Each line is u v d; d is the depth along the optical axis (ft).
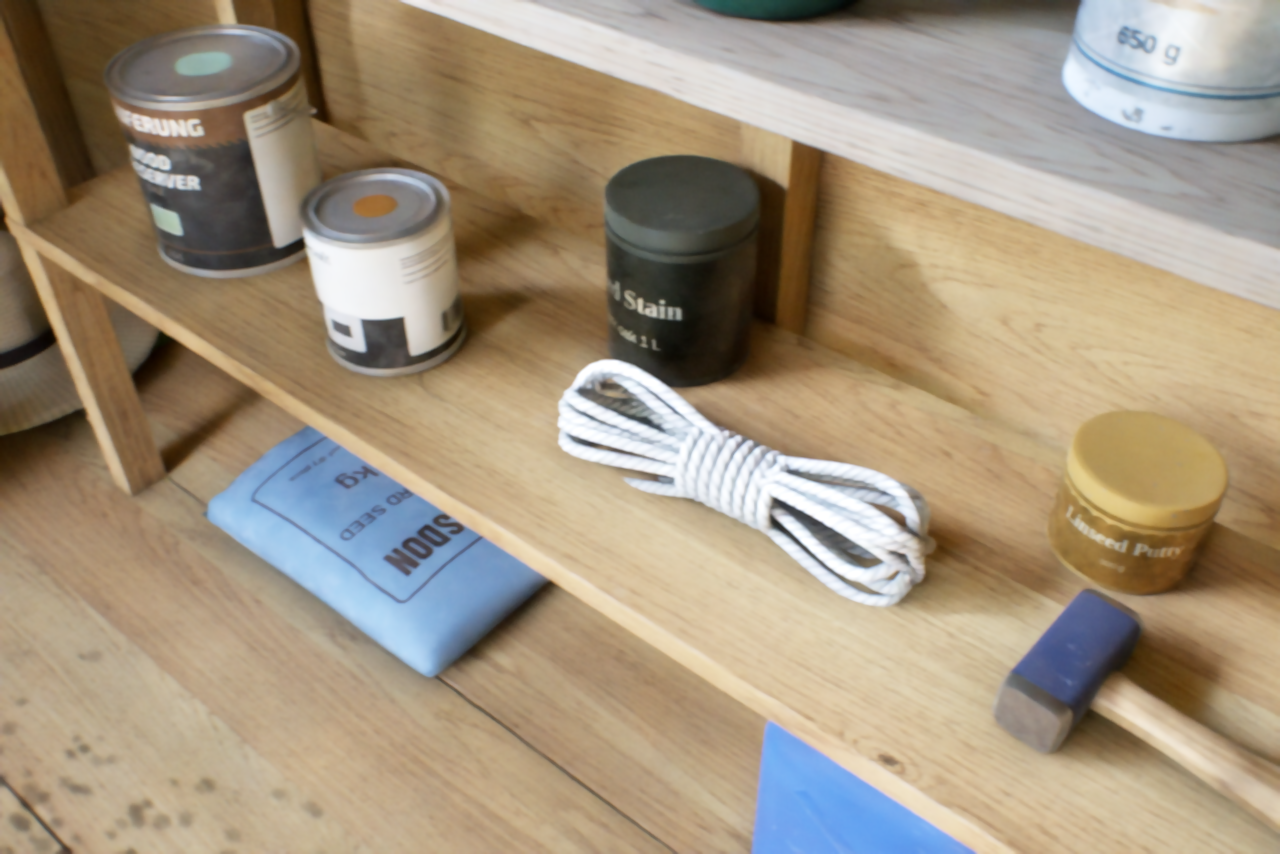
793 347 3.028
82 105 5.490
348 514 3.767
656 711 3.513
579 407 2.576
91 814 3.264
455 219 3.506
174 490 4.232
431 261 2.806
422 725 3.479
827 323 3.206
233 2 3.712
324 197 2.863
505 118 3.621
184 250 3.244
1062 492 2.423
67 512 4.151
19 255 4.523
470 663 3.648
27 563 3.970
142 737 3.452
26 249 3.576
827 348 3.026
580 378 2.642
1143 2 1.310
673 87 1.589
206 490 4.231
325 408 2.853
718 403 2.861
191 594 3.864
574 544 2.511
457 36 3.569
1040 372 2.845
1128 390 2.716
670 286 2.713
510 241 3.414
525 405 2.858
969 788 2.068
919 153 1.397
